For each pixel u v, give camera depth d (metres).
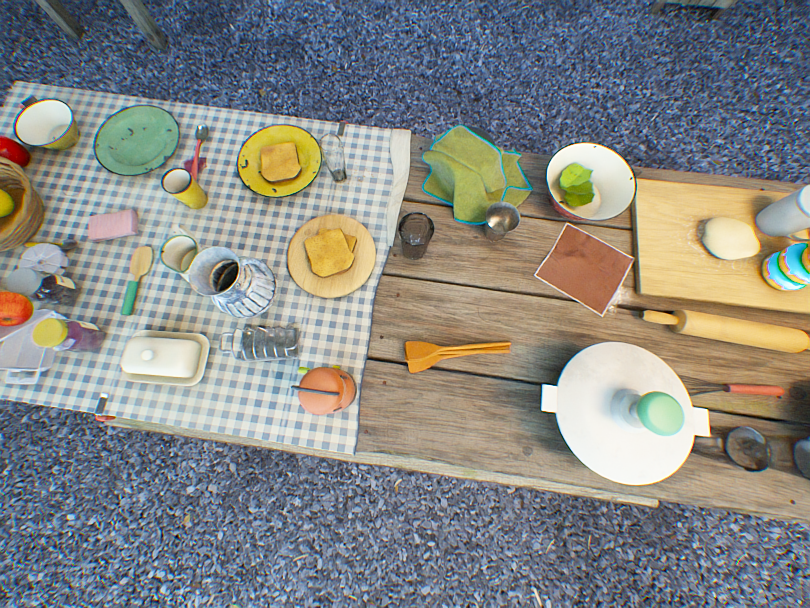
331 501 1.405
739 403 0.778
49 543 1.371
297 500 1.408
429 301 0.841
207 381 0.793
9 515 1.399
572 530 1.373
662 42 2.001
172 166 0.938
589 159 0.886
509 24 2.048
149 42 2.016
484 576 1.338
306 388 0.551
